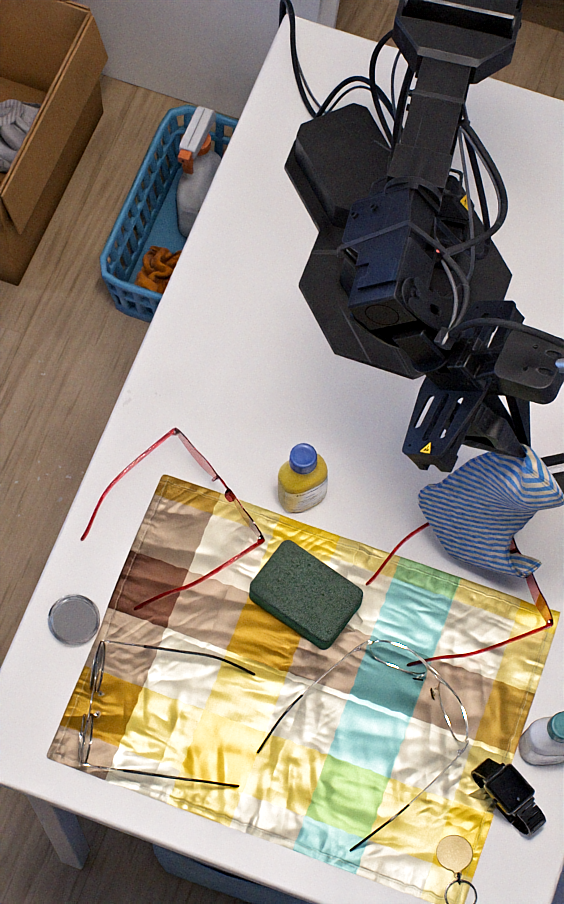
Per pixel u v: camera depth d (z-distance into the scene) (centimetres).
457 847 177.3
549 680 183.6
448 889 176.3
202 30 277.5
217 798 179.4
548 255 200.2
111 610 186.0
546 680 183.6
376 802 179.2
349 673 183.7
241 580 187.1
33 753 181.0
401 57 209.0
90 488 190.7
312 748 181.1
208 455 192.0
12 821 252.3
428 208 150.0
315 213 200.9
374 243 147.5
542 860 177.3
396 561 187.9
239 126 205.8
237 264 199.8
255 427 193.1
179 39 280.9
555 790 179.7
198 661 184.2
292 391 194.6
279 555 184.7
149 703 182.7
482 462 163.7
